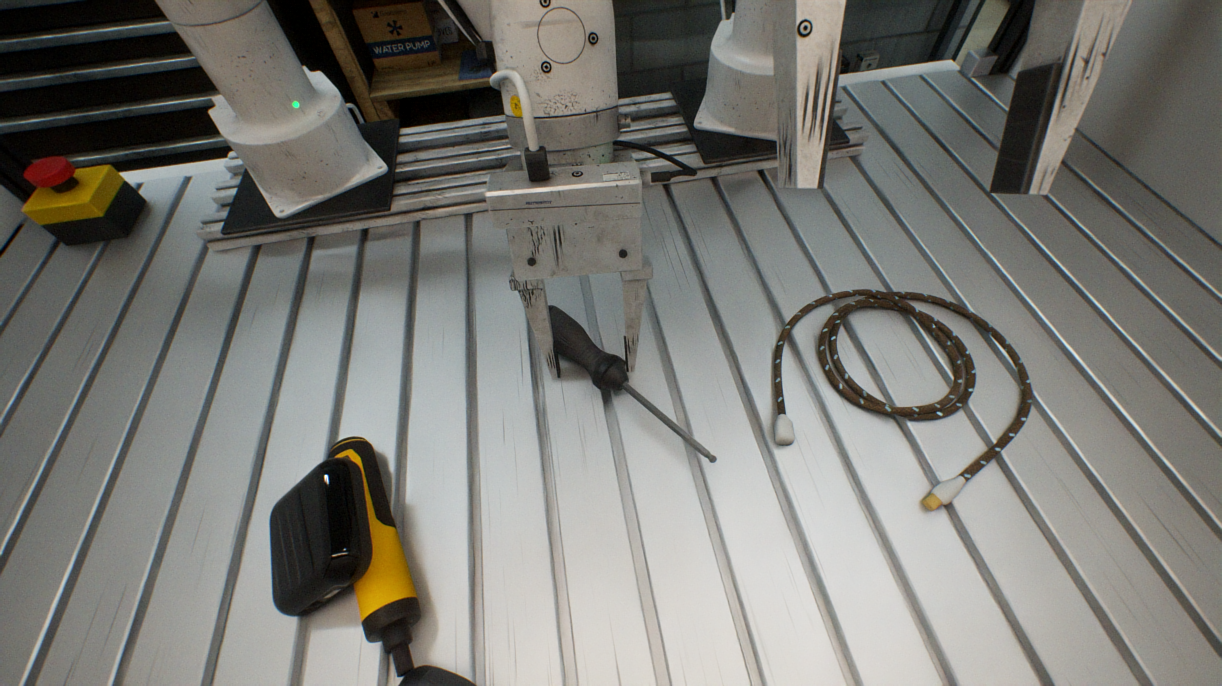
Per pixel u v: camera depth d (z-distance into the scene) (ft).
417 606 1.115
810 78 0.397
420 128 2.123
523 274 1.219
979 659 1.078
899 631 1.113
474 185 1.922
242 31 1.458
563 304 1.678
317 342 1.623
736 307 1.646
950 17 6.390
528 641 1.126
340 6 4.617
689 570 1.198
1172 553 1.184
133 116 4.146
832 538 1.228
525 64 0.972
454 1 1.167
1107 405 1.433
